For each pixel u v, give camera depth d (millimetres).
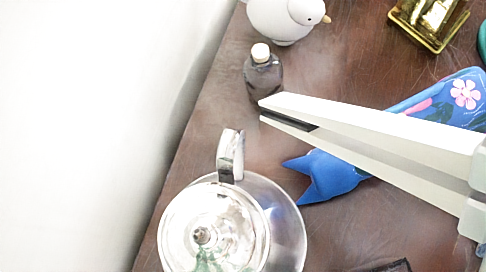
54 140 248
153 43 345
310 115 160
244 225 252
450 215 361
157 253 385
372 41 429
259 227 260
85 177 299
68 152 267
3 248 218
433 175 125
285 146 404
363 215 373
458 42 417
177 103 442
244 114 420
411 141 124
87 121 281
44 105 228
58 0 210
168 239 255
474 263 342
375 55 424
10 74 192
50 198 259
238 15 460
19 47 192
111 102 306
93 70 269
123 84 316
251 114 419
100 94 287
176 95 433
